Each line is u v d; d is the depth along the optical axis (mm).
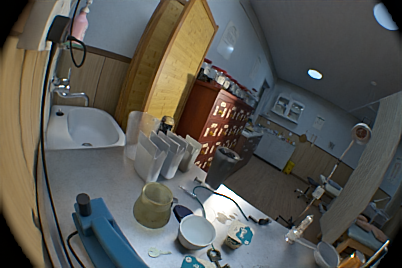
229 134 1560
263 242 312
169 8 619
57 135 365
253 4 1365
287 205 2079
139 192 341
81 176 274
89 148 385
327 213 1242
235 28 1438
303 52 1897
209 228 276
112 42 657
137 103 816
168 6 606
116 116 763
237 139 1890
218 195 472
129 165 422
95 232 121
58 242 103
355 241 641
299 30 1410
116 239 120
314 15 961
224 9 1155
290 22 1358
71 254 105
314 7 845
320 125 3374
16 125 68
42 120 110
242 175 2629
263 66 2679
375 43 569
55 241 90
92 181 284
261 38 2050
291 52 2150
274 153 3784
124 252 103
